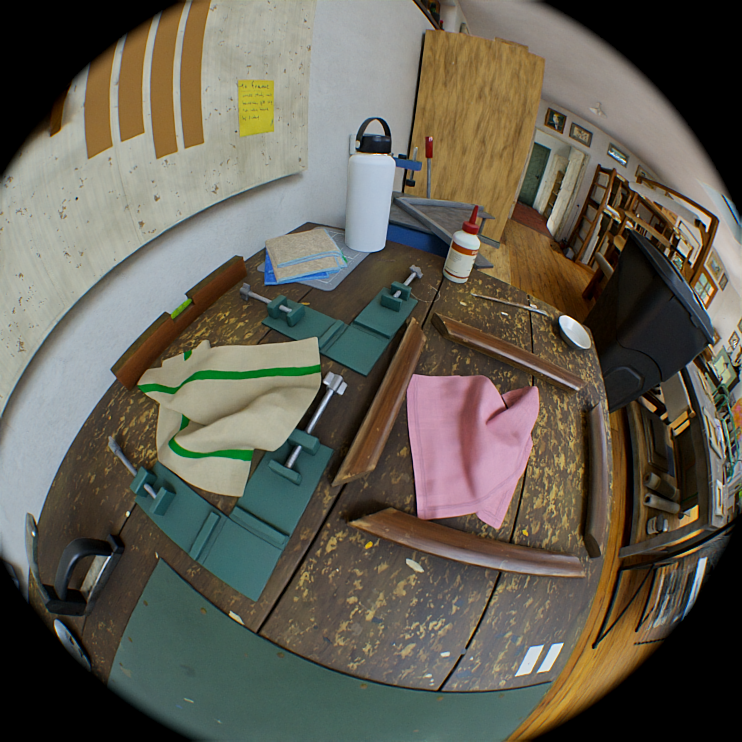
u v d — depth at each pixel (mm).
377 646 137
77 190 101
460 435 276
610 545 756
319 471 242
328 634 144
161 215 247
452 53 452
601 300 1074
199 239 368
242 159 318
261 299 371
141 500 189
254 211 457
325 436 269
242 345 337
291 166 433
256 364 316
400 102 691
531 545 195
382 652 132
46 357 153
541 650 101
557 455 262
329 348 338
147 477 193
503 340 348
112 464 206
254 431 215
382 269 472
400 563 193
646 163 1130
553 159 3926
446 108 733
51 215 81
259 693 78
